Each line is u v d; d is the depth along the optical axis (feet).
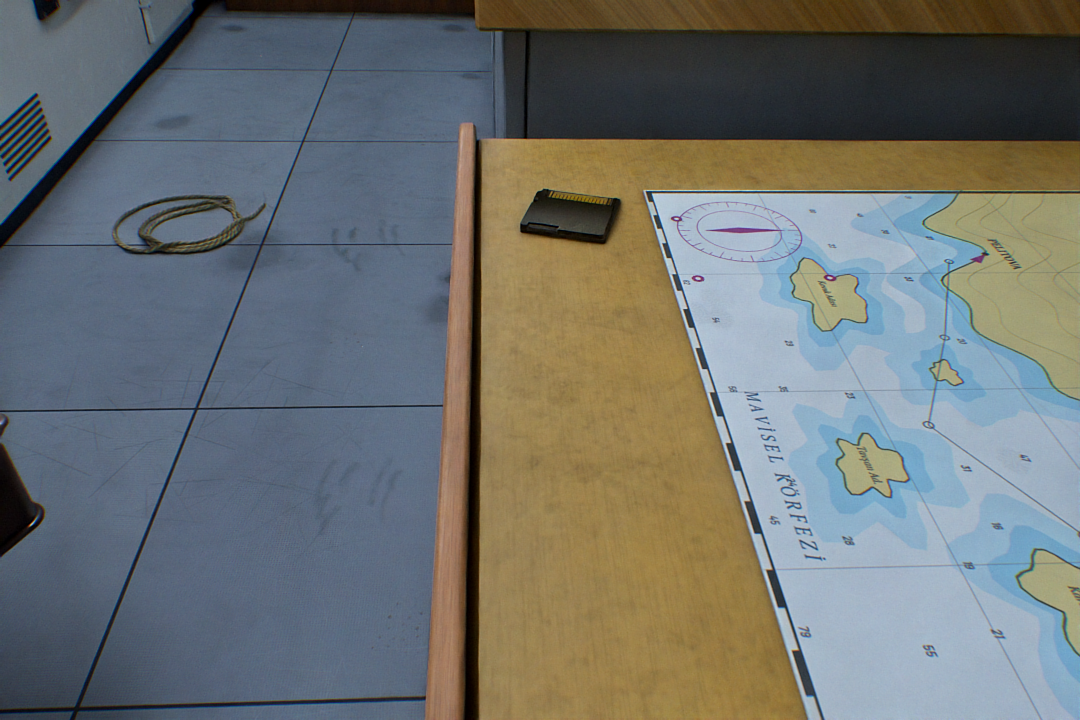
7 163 6.588
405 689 3.803
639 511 1.179
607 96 2.305
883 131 2.402
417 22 11.296
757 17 2.173
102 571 4.261
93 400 5.261
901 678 0.981
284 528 4.507
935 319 1.552
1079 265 1.715
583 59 2.245
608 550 1.124
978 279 1.663
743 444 1.280
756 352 1.460
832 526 1.158
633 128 2.361
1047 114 2.397
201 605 4.120
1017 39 2.271
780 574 1.093
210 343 5.741
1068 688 0.977
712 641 1.020
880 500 1.198
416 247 6.787
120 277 6.341
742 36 2.231
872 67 2.295
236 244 6.757
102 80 8.230
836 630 1.029
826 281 1.643
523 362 1.432
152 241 6.660
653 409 1.347
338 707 3.728
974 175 2.043
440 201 7.401
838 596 1.068
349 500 4.672
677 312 1.560
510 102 2.307
